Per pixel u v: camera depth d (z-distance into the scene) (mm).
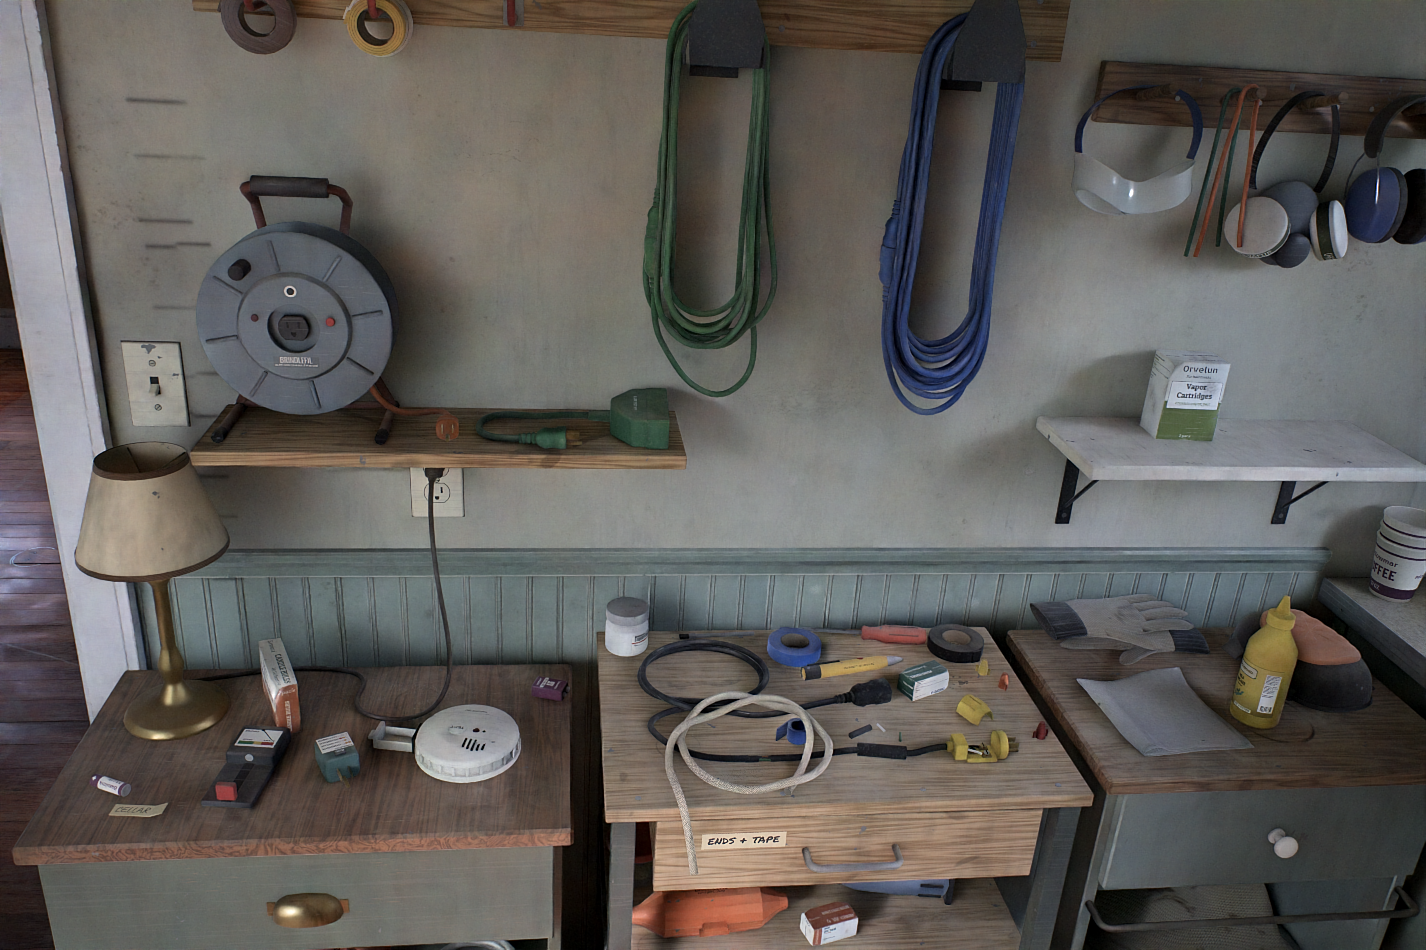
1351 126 1530
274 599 1625
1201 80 1481
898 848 1374
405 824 1335
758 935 1535
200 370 1488
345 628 1657
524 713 1550
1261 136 1515
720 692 1536
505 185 1444
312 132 1391
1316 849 1516
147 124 1365
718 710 1471
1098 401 1665
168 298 1447
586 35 1386
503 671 1640
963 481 1689
